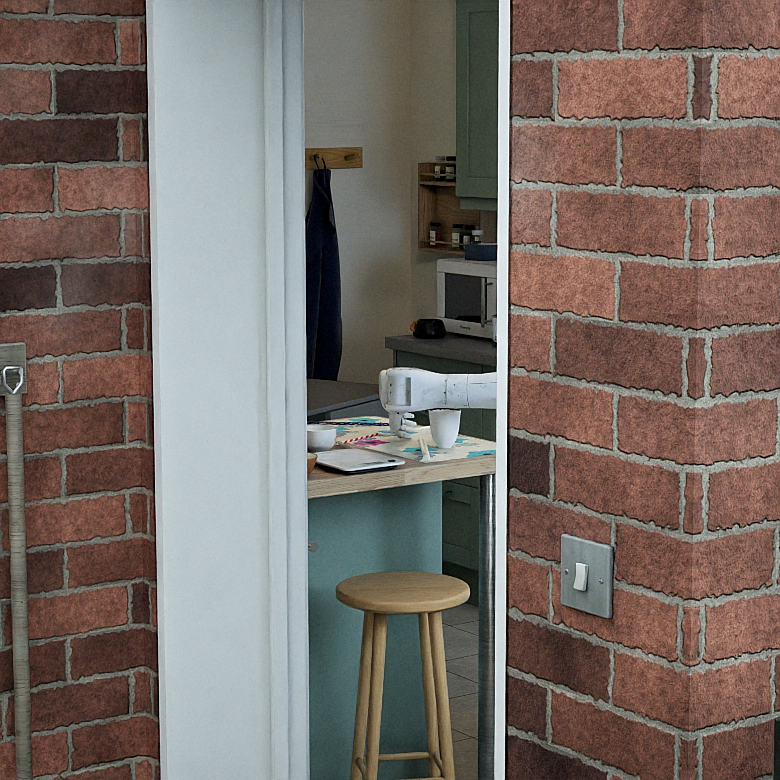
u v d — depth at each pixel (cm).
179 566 324.2
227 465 327.2
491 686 489.8
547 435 239.7
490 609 487.1
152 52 311.1
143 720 331.8
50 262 312.6
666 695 226.2
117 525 324.8
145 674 330.7
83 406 318.8
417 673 515.0
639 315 224.6
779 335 224.6
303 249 331.4
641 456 226.3
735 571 225.0
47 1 307.2
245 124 321.6
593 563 233.2
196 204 318.2
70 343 316.2
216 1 316.0
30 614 317.7
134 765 331.8
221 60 317.8
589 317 231.6
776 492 227.3
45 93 308.8
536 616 244.4
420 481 464.4
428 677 474.6
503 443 246.9
